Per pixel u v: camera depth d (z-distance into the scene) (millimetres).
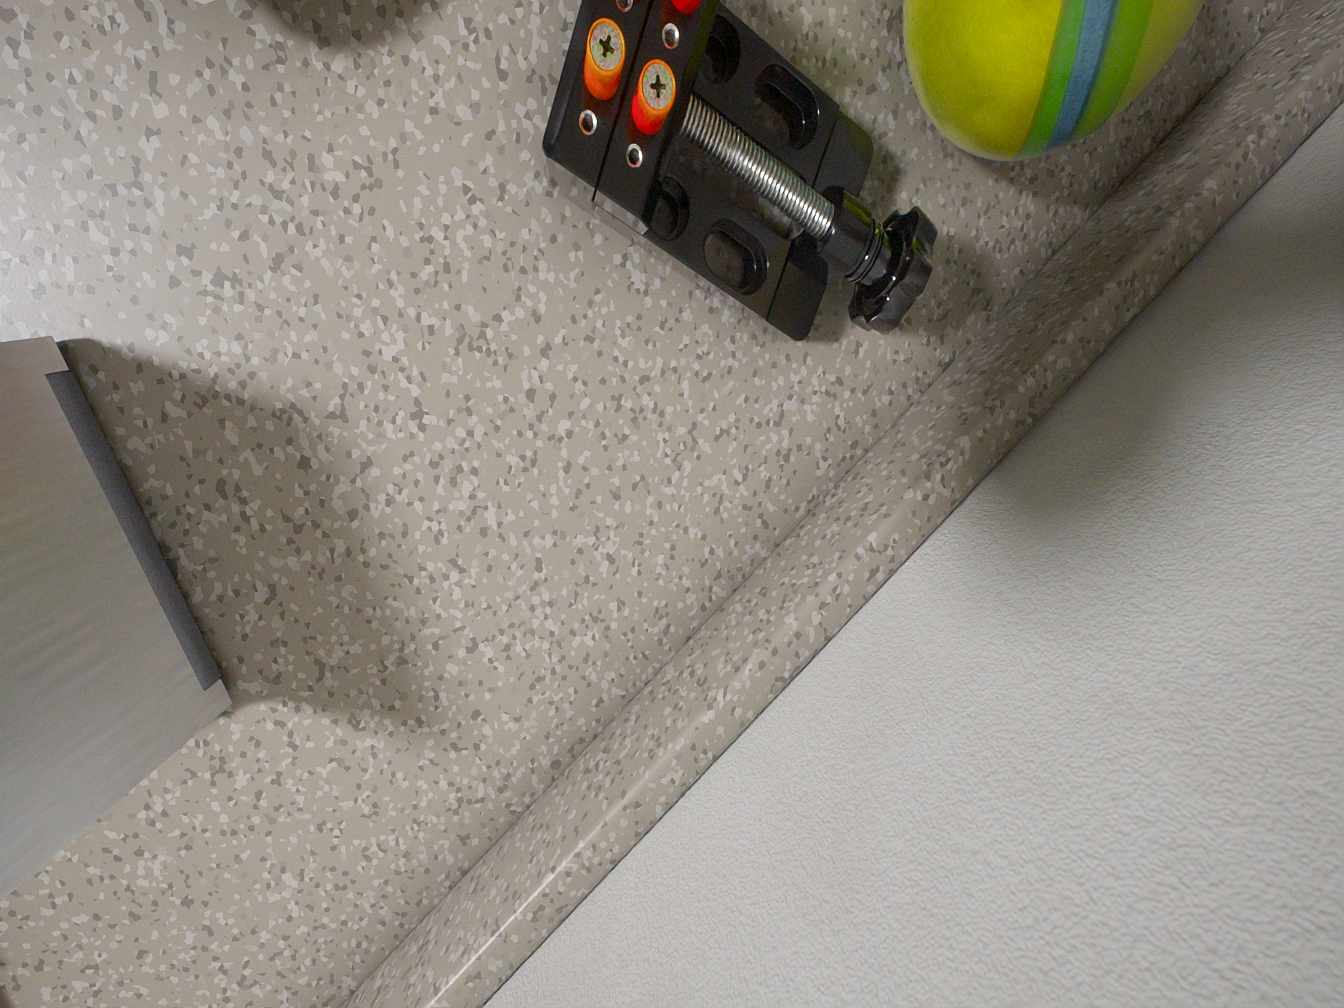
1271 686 102
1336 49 180
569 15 164
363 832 204
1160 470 146
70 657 144
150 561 164
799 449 210
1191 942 88
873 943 119
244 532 174
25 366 144
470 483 186
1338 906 81
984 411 182
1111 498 150
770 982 129
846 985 118
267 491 173
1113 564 138
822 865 139
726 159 157
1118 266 183
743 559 215
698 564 211
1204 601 119
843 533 191
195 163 152
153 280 156
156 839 188
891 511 181
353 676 191
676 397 196
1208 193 180
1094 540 146
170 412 163
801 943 130
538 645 204
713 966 141
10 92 141
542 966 182
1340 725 93
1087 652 128
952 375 209
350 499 179
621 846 183
